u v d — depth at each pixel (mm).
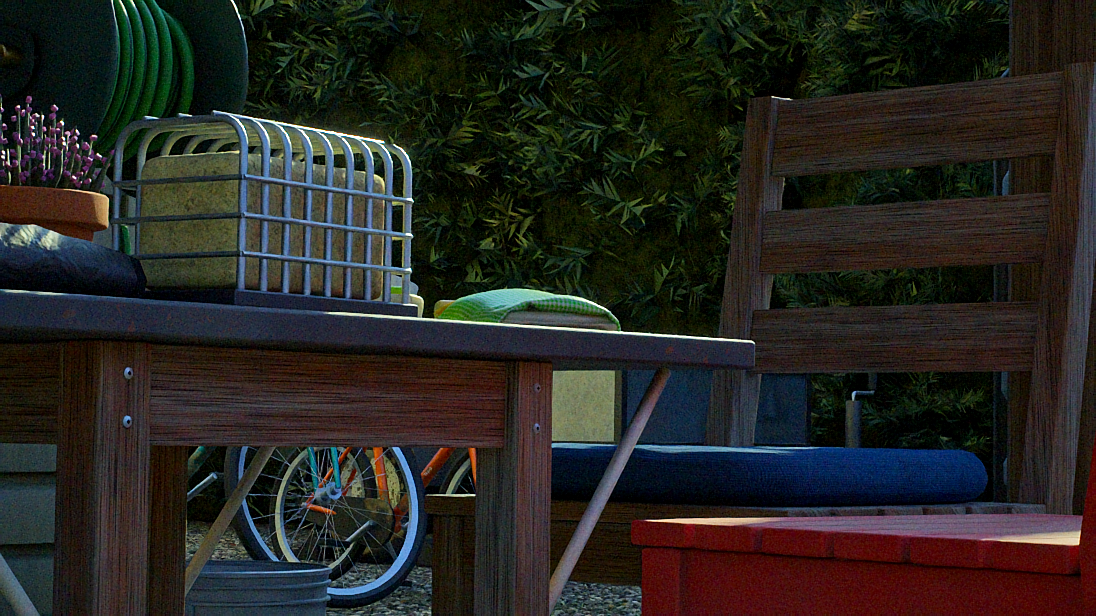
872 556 1569
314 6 12283
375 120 11762
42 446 3740
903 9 10319
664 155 11171
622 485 2184
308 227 1629
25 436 1543
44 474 3764
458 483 7403
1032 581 1481
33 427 1538
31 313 1405
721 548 1680
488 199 11921
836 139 2635
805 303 10514
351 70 12148
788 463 2103
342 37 12198
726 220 10827
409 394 1720
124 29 3421
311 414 1642
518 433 1796
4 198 1803
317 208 1655
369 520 7527
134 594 1500
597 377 8690
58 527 1500
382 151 1711
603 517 2183
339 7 12057
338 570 7672
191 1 3602
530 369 1808
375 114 12180
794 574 1639
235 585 2983
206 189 1600
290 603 3014
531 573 1803
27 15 3448
